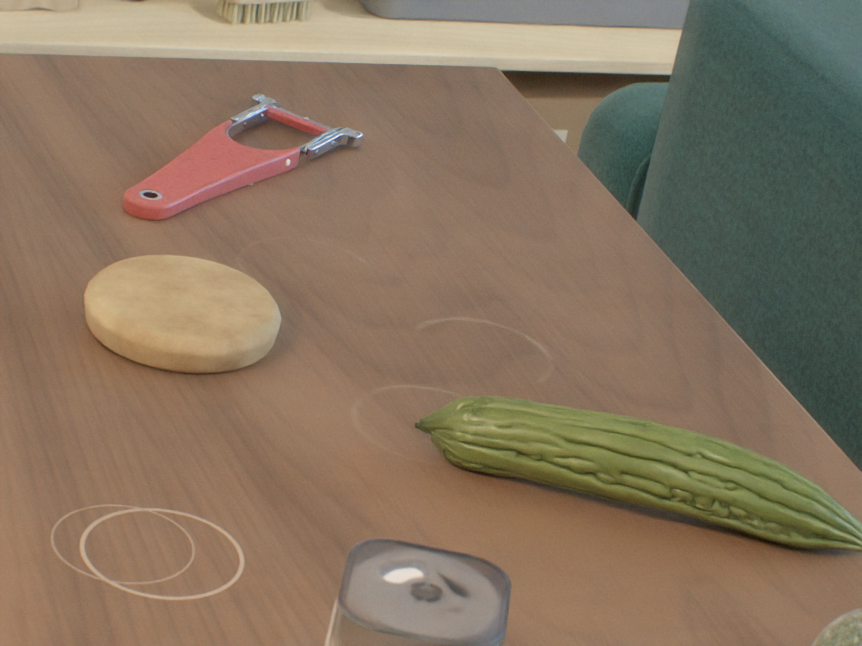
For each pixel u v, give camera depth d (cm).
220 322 114.9
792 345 177.6
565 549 106.4
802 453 117.4
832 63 177.5
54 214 125.8
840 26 183.8
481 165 140.2
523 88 333.6
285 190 132.9
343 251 127.7
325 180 134.9
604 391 119.4
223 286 118.1
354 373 116.7
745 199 183.9
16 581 97.5
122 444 107.7
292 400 113.5
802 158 177.0
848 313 171.3
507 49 322.4
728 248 185.9
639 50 330.4
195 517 103.5
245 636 96.9
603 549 106.9
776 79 180.7
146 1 315.5
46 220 125.0
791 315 177.7
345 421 112.7
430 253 129.3
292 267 125.2
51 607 96.3
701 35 190.7
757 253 181.9
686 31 193.4
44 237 123.4
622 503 110.5
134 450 107.4
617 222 136.7
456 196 136.0
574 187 139.8
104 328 114.0
